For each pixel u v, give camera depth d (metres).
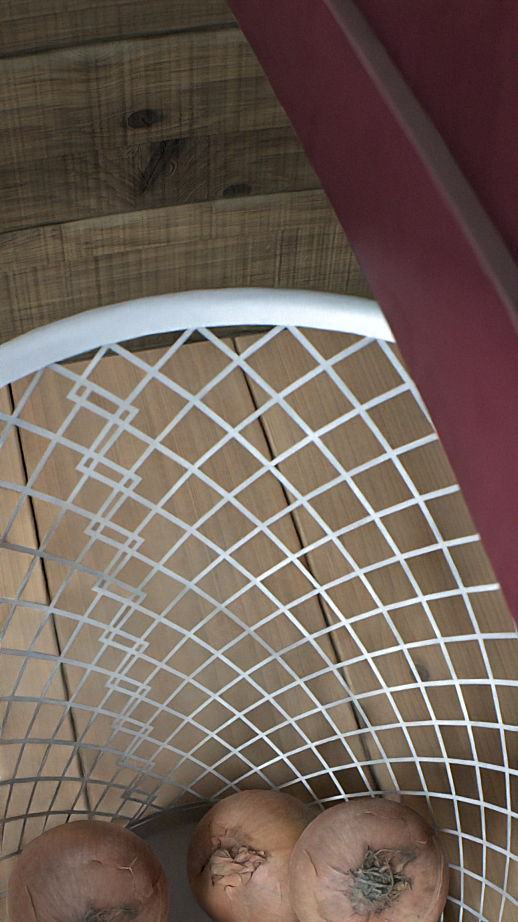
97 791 0.672
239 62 0.656
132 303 0.357
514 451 0.220
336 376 0.380
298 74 0.290
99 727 0.687
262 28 0.310
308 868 0.536
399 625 0.707
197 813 0.651
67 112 0.672
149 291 0.830
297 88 0.294
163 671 0.700
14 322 0.834
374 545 0.731
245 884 0.581
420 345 0.257
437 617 0.709
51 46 0.624
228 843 0.583
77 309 0.834
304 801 0.665
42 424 0.779
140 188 0.740
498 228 0.214
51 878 0.526
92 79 0.652
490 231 0.215
